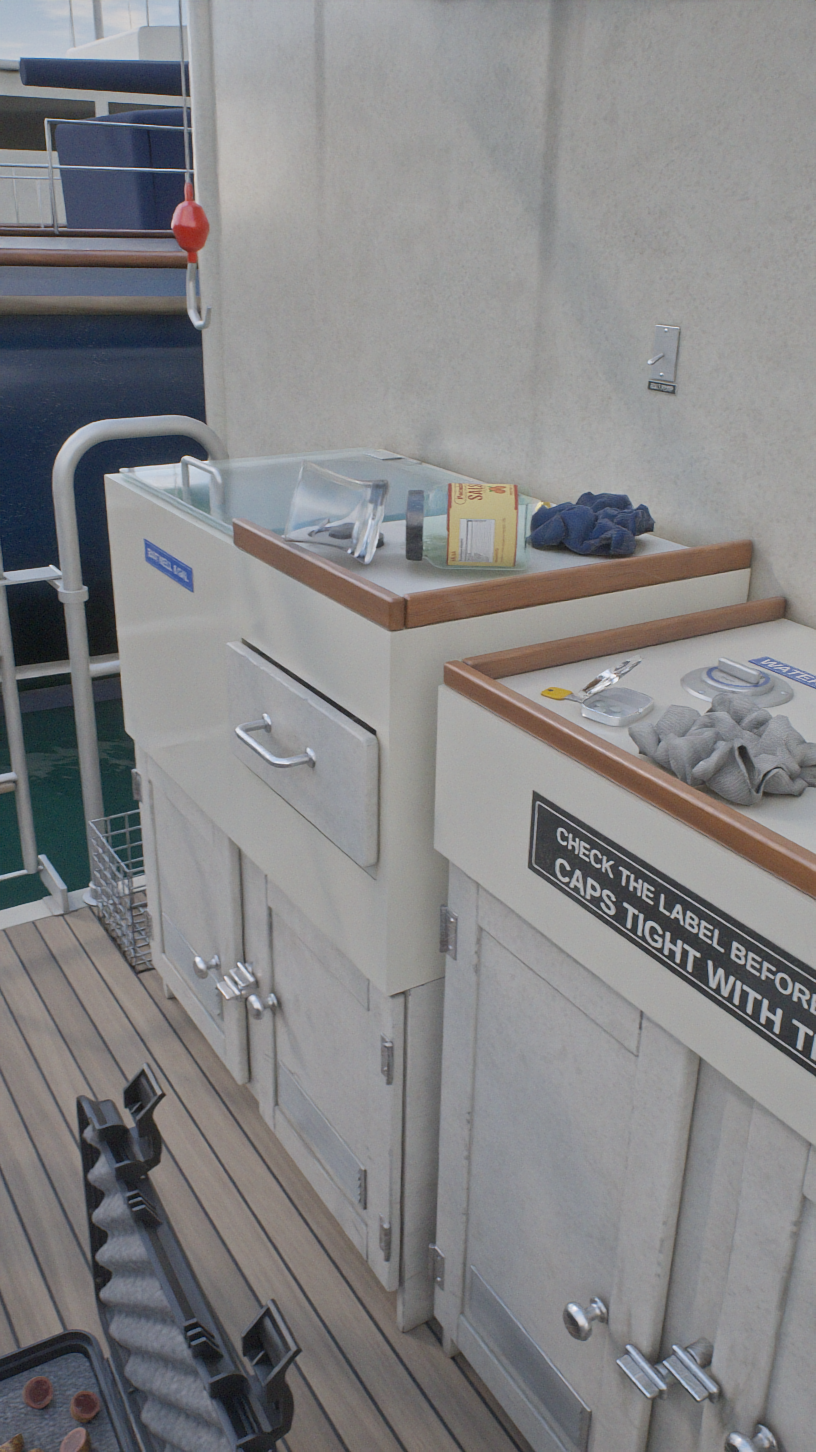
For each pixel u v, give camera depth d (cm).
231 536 133.5
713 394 125.4
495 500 113.4
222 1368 85.5
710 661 110.5
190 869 169.4
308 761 118.3
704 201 121.4
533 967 101.8
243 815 142.9
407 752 109.5
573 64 133.5
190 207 174.7
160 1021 191.8
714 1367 90.8
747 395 121.5
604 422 140.6
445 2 150.7
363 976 124.9
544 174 141.1
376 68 166.4
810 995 72.9
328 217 185.3
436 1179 132.6
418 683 107.4
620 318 135.0
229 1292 144.0
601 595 115.5
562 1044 101.3
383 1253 134.7
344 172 178.8
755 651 113.2
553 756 91.1
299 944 139.9
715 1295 91.9
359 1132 135.4
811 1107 74.9
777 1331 84.3
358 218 178.0
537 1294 113.3
